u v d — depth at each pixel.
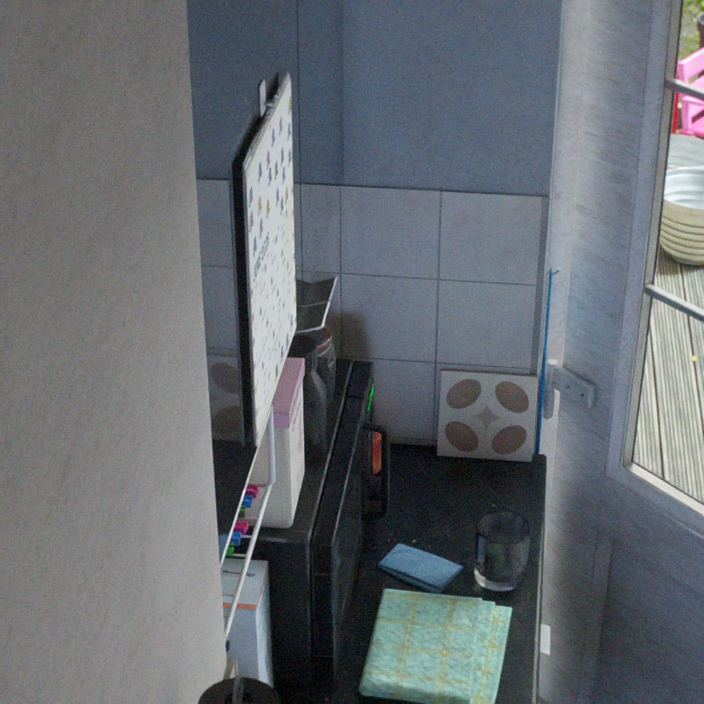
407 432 2.486
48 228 0.763
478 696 1.970
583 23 2.175
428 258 2.309
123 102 0.887
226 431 1.446
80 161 0.810
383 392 2.450
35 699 0.789
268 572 1.891
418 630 2.074
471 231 2.274
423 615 2.102
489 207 2.249
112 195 0.879
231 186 1.388
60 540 0.820
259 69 1.487
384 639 2.058
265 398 1.610
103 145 0.852
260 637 1.831
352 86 2.182
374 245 2.309
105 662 0.931
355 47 2.149
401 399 2.453
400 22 2.120
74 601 0.854
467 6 2.094
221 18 1.289
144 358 0.984
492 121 2.182
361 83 2.178
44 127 0.744
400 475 2.423
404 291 2.345
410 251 2.306
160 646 1.084
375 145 2.228
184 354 1.103
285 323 1.715
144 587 1.024
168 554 1.092
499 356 2.385
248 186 1.427
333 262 2.334
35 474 0.769
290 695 1.985
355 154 2.240
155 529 1.046
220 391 1.403
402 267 2.323
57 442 0.804
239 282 1.462
